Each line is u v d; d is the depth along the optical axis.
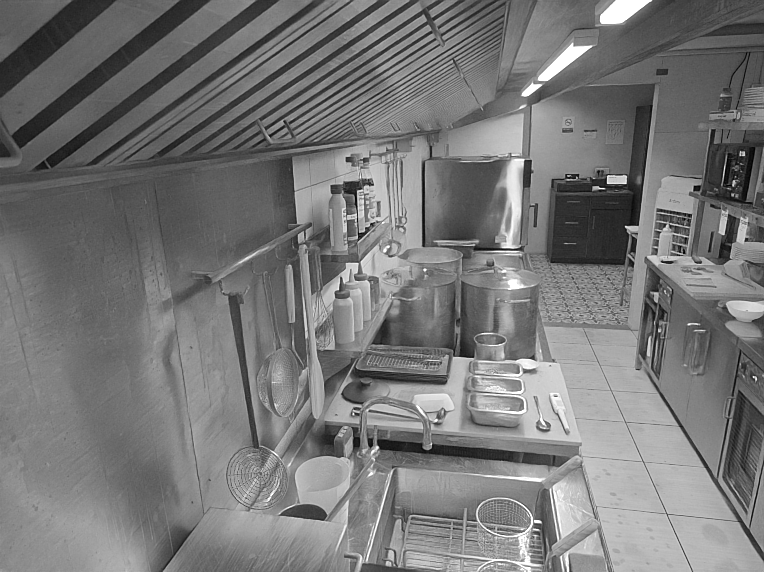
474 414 1.500
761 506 2.069
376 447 1.467
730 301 2.502
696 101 3.989
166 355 0.841
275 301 1.270
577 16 1.250
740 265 2.926
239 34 0.419
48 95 0.349
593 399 3.456
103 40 0.321
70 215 0.639
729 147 3.058
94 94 0.384
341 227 1.431
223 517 0.931
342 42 0.587
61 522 0.640
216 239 0.984
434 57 0.984
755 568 2.129
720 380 2.462
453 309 2.140
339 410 1.622
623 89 6.534
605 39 1.614
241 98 0.597
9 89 0.319
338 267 1.427
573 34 1.429
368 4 0.514
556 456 1.465
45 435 0.612
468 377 1.672
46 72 0.321
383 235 1.716
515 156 3.879
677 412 2.990
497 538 1.264
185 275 0.887
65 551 0.648
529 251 7.332
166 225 0.830
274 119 0.767
